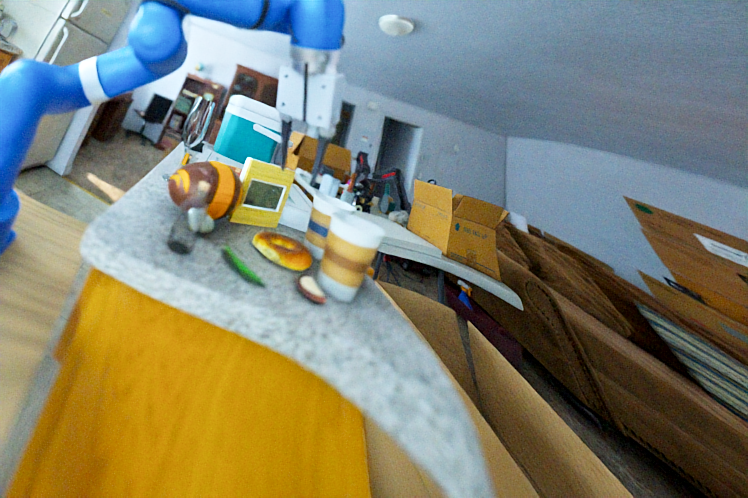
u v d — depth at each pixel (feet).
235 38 16.857
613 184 9.277
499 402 2.196
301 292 0.891
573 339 4.902
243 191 1.510
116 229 0.962
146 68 1.384
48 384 1.934
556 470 1.980
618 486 1.832
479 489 0.585
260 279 0.901
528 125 10.475
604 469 1.865
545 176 10.885
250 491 0.605
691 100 5.022
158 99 13.921
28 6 5.496
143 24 1.076
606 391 4.739
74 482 0.622
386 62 10.697
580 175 9.952
